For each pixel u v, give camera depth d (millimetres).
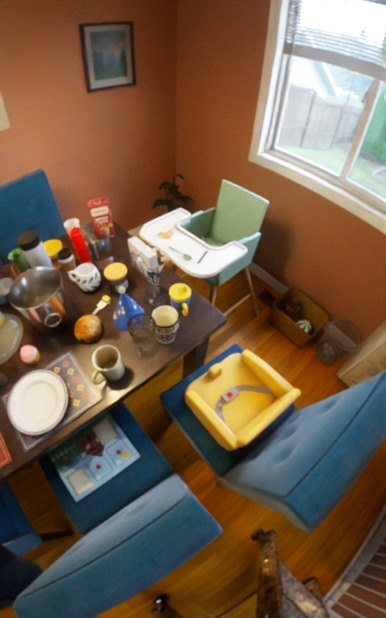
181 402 980
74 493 743
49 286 824
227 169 1672
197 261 1051
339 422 482
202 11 921
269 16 727
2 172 1201
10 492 791
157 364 782
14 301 701
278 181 1416
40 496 1077
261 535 921
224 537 1002
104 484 780
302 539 966
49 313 699
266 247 1821
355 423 448
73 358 779
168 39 1167
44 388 709
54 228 1377
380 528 921
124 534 353
